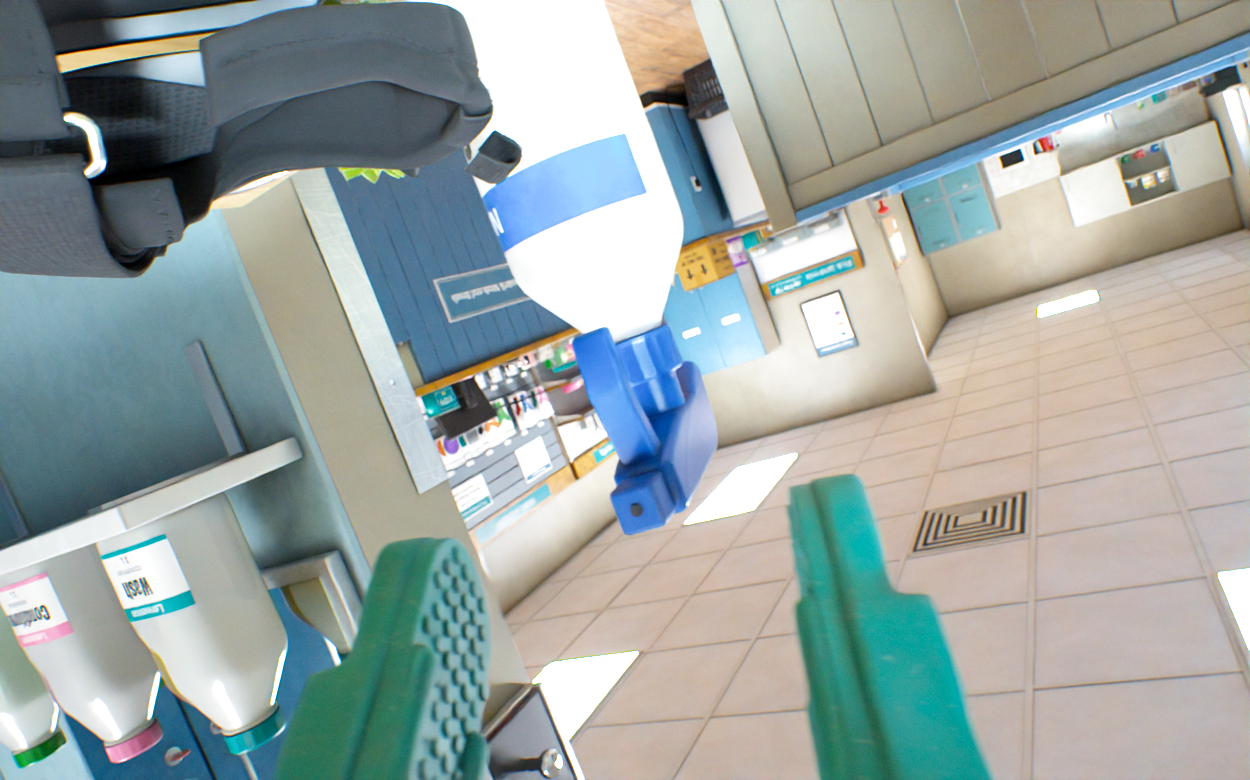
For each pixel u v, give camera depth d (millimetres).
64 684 691
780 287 7391
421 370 2925
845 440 6655
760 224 5404
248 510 706
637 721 3444
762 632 3837
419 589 118
